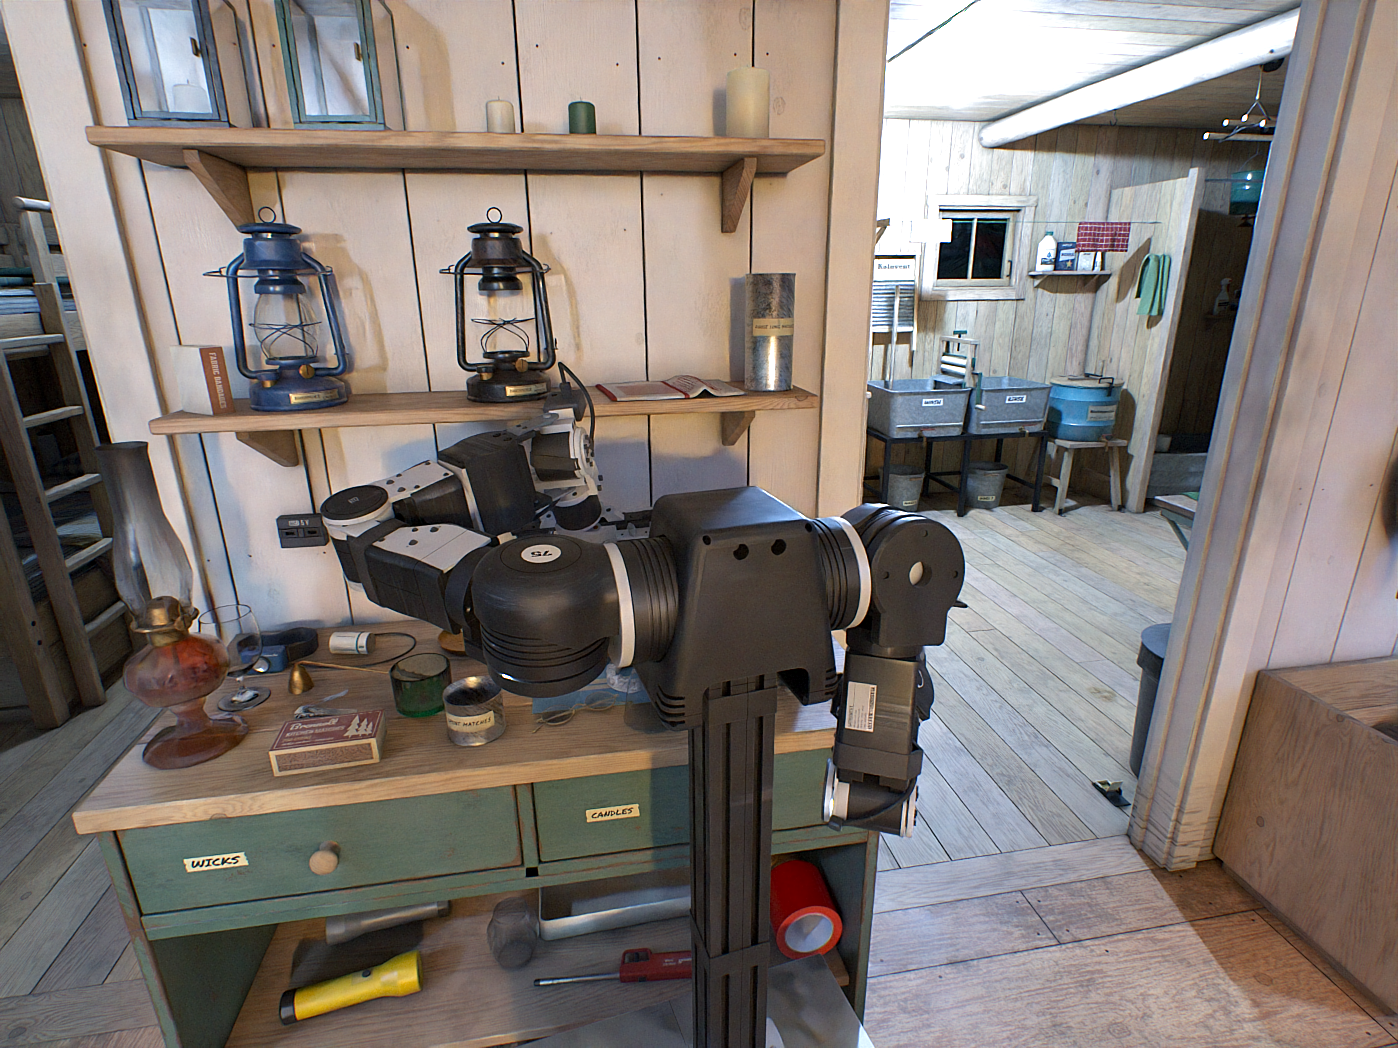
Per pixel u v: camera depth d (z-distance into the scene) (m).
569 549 0.551
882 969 1.574
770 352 1.121
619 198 1.149
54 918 1.719
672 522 0.573
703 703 0.613
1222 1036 1.423
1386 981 1.443
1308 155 1.360
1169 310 4.238
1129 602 3.342
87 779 2.209
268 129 0.892
